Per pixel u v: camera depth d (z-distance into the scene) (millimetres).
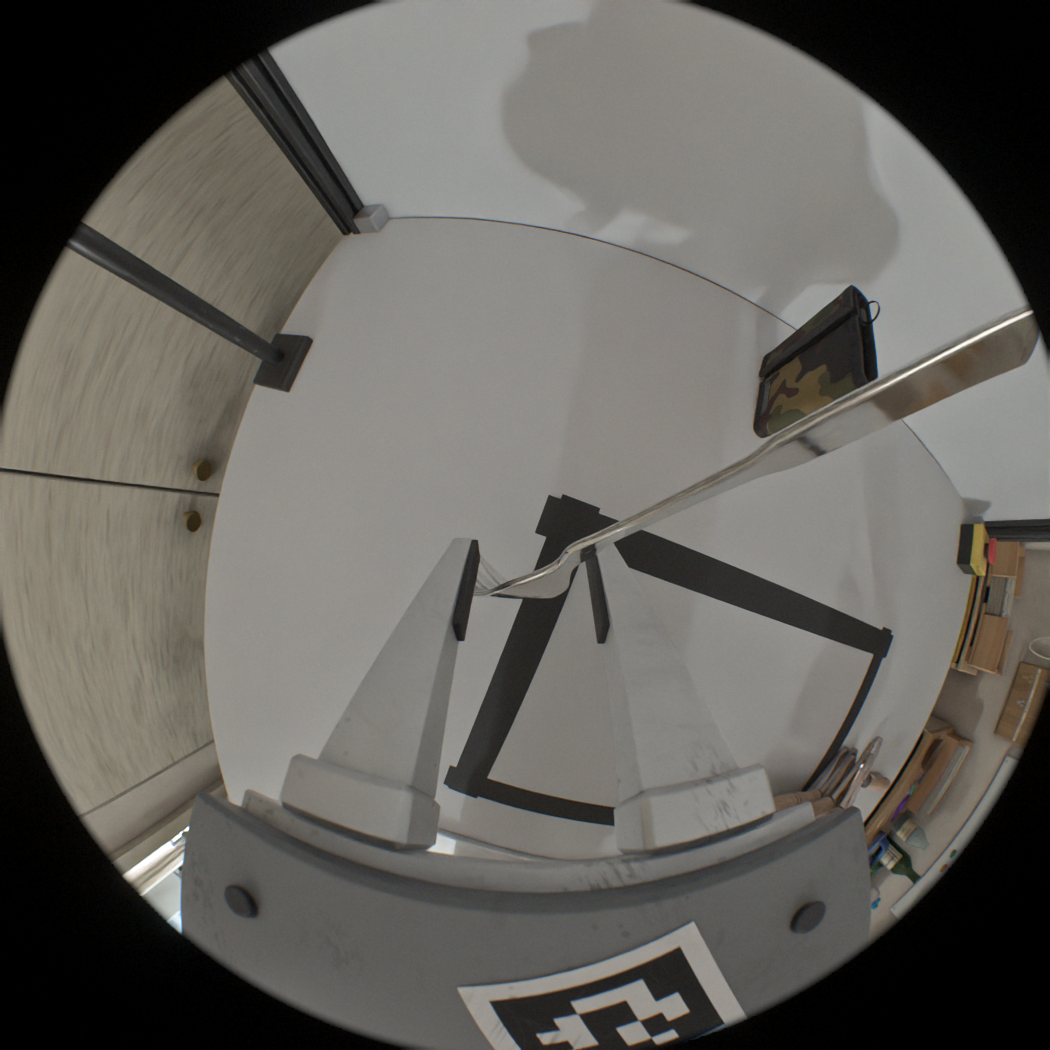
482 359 243
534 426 240
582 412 238
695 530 232
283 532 250
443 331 246
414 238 251
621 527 71
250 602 251
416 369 246
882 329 147
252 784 251
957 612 200
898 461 219
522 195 205
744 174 105
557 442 239
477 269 246
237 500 254
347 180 182
